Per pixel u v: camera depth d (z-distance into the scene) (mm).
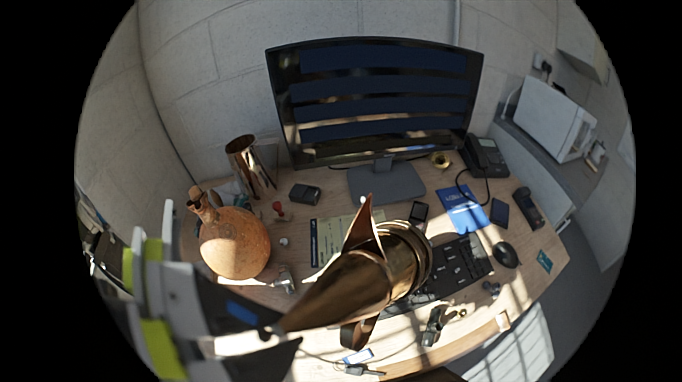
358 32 422
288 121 392
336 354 248
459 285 327
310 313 94
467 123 478
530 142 511
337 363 232
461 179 600
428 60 340
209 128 510
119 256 91
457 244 403
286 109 371
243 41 362
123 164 224
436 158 651
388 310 308
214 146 563
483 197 531
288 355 68
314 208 537
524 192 468
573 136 301
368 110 410
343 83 357
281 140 619
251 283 359
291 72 318
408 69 353
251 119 538
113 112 151
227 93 454
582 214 887
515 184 562
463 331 252
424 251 229
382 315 301
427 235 453
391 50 319
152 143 369
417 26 417
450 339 246
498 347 517
